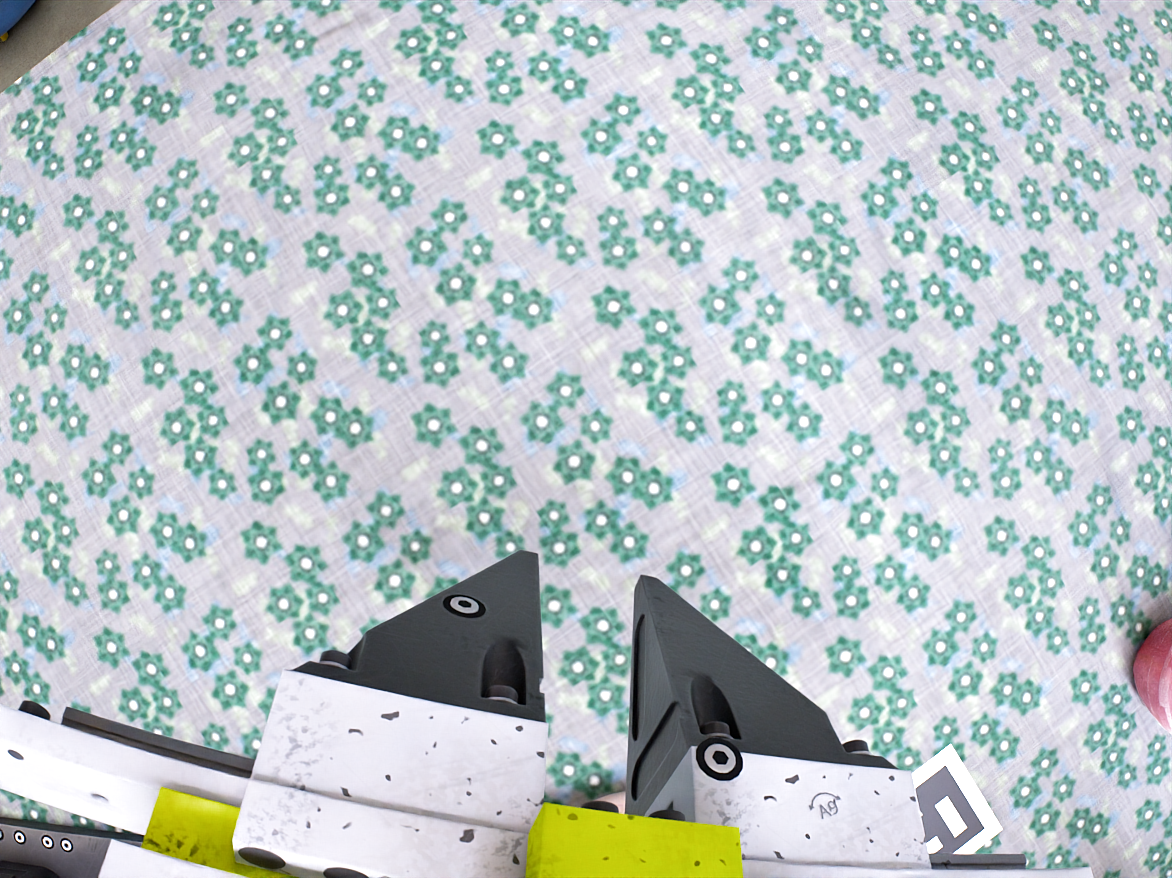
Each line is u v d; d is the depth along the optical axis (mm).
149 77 413
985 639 411
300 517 403
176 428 403
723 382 414
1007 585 414
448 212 414
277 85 416
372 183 414
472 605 168
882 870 127
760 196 421
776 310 417
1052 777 408
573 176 418
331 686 130
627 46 423
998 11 434
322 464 405
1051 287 424
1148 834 408
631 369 413
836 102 426
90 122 411
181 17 416
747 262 418
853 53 428
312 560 402
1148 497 420
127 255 407
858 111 426
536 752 131
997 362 420
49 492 398
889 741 406
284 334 408
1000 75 431
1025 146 429
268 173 412
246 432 404
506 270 414
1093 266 426
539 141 418
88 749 117
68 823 387
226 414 404
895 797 141
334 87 416
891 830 135
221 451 403
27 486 398
